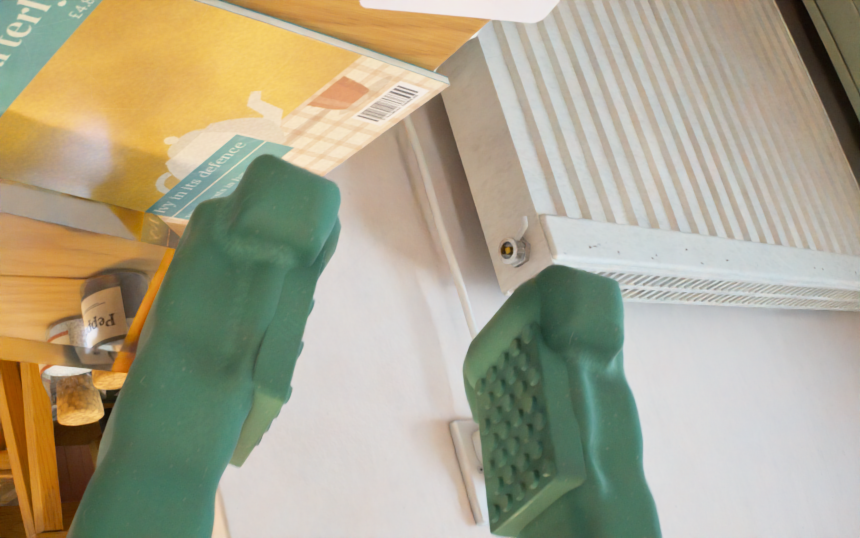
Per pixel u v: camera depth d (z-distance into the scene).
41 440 1.667
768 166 1.255
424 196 0.984
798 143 1.360
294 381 0.799
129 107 0.479
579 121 1.019
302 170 0.165
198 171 0.552
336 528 0.765
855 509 1.253
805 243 1.238
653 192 1.049
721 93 1.258
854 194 1.407
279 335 0.154
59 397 0.651
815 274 1.212
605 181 1.001
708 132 1.190
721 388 1.166
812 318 1.385
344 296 0.868
